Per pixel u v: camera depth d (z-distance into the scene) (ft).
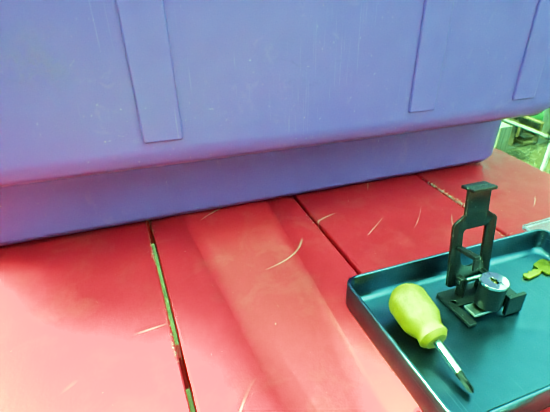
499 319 1.230
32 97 1.050
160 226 1.601
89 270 1.375
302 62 1.270
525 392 1.028
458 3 1.381
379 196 1.852
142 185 1.493
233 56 1.185
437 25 1.378
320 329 1.187
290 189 1.745
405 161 1.913
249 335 1.162
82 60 1.053
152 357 1.093
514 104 1.692
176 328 1.216
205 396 1.002
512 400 0.913
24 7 0.962
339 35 1.275
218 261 1.432
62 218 1.444
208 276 1.365
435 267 1.360
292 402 0.995
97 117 1.126
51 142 1.113
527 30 1.541
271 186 1.702
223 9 1.120
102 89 1.100
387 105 1.460
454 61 1.482
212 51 1.158
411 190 1.907
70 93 1.076
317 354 1.114
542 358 1.116
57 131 1.106
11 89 1.025
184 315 1.218
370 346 1.142
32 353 1.095
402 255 1.492
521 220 1.716
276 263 1.432
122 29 1.047
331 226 1.636
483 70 1.550
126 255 1.446
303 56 1.263
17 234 1.413
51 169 1.149
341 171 1.801
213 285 1.330
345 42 1.293
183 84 1.169
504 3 1.449
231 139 1.299
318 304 1.271
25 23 0.976
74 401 0.985
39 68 1.027
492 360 1.105
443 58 1.448
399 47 1.373
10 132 1.067
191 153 1.277
